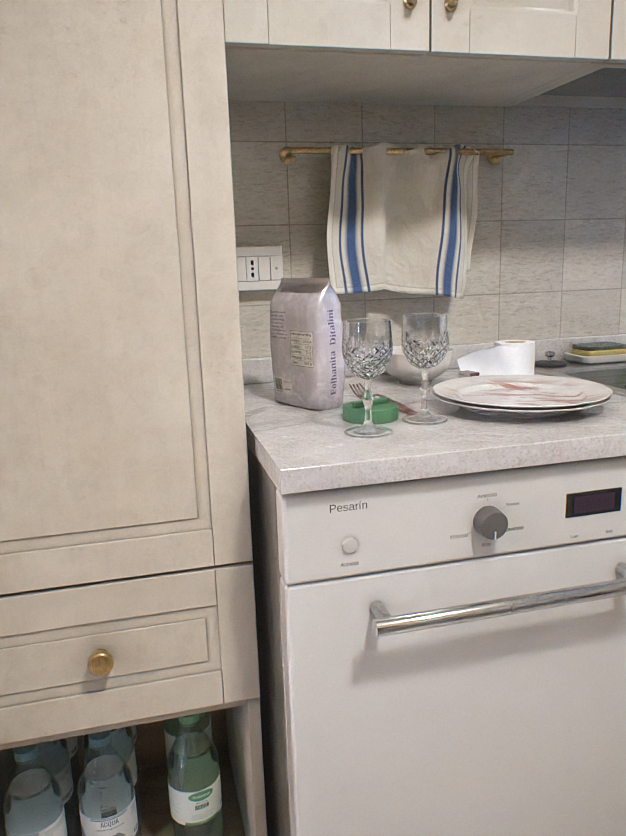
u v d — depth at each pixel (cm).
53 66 80.6
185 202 87.5
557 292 151.1
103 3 80.5
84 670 96.3
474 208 137.1
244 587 99.7
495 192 142.9
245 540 98.3
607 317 155.5
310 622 86.6
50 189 83.1
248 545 98.5
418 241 134.2
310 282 109.6
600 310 154.7
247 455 97.3
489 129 139.8
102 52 81.5
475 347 146.6
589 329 155.0
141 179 85.4
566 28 105.4
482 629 93.4
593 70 113.6
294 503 82.4
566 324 153.2
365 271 129.3
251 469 103.9
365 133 133.8
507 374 127.2
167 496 94.3
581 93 137.9
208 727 129.3
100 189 84.5
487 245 144.8
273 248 131.3
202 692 101.4
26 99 80.5
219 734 149.4
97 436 90.3
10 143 81.0
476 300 146.7
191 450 93.8
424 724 94.2
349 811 93.9
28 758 106.1
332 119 131.7
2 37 78.7
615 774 104.9
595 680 100.2
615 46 107.9
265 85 116.5
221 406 93.5
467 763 97.4
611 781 105.0
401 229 134.4
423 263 134.5
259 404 116.3
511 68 110.8
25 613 92.5
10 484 88.8
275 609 93.2
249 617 100.8
